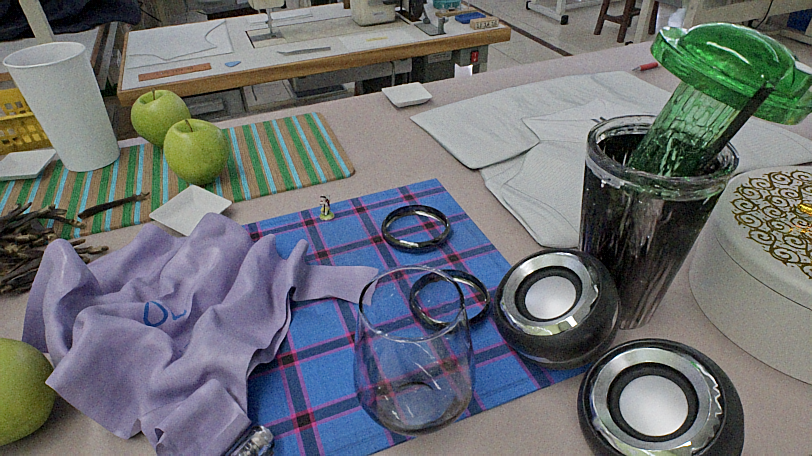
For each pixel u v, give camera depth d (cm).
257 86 323.3
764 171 47.1
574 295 37.9
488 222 56.3
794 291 36.1
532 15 423.8
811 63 319.6
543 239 52.0
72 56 60.1
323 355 42.3
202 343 37.3
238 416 34.9
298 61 149.2
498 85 86.4
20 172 67.9
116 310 40.0
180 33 160.2
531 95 81.1
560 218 53.1
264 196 62.1
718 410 29.0
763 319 39.0
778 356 39.3
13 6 168.0
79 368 34.7
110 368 37.3
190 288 46.6
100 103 65.6
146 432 34.9
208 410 35.4
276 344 42.6
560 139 66.6
